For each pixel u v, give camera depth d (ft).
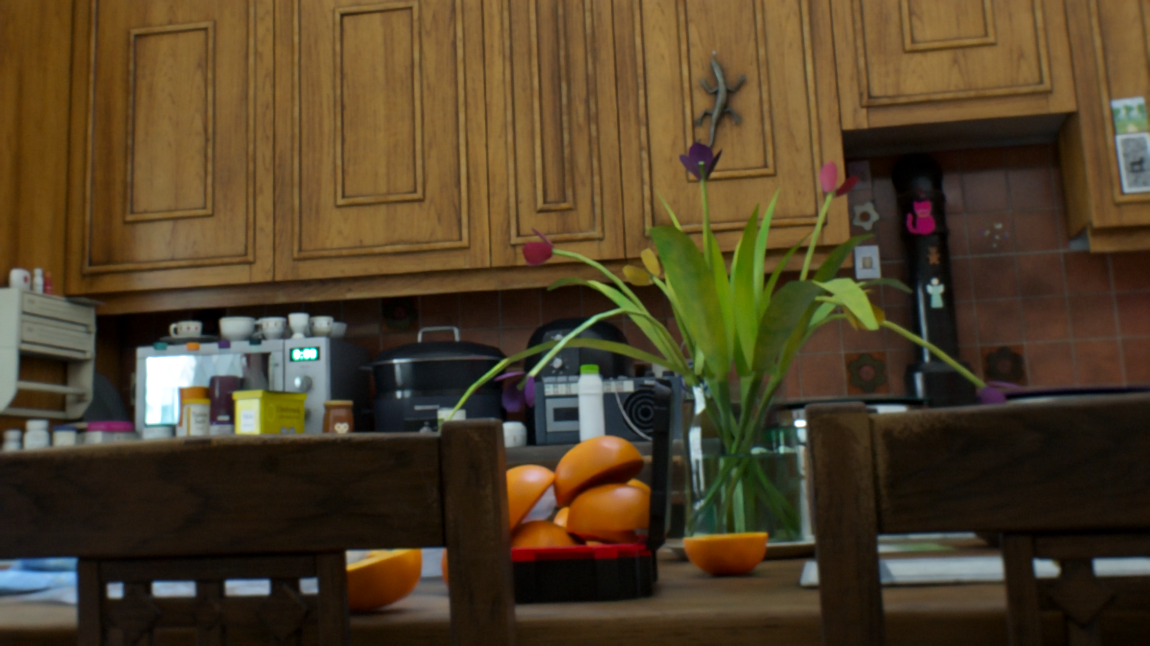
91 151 13.090
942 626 2.993
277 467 3.089
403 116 12.578
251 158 12.754
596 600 3.440
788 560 4.808
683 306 5.030
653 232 4.875
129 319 13.905
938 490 2.824
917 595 3.243
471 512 2.986
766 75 11.990
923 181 12.267
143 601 3.135
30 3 12.707
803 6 12.039
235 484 3.104
